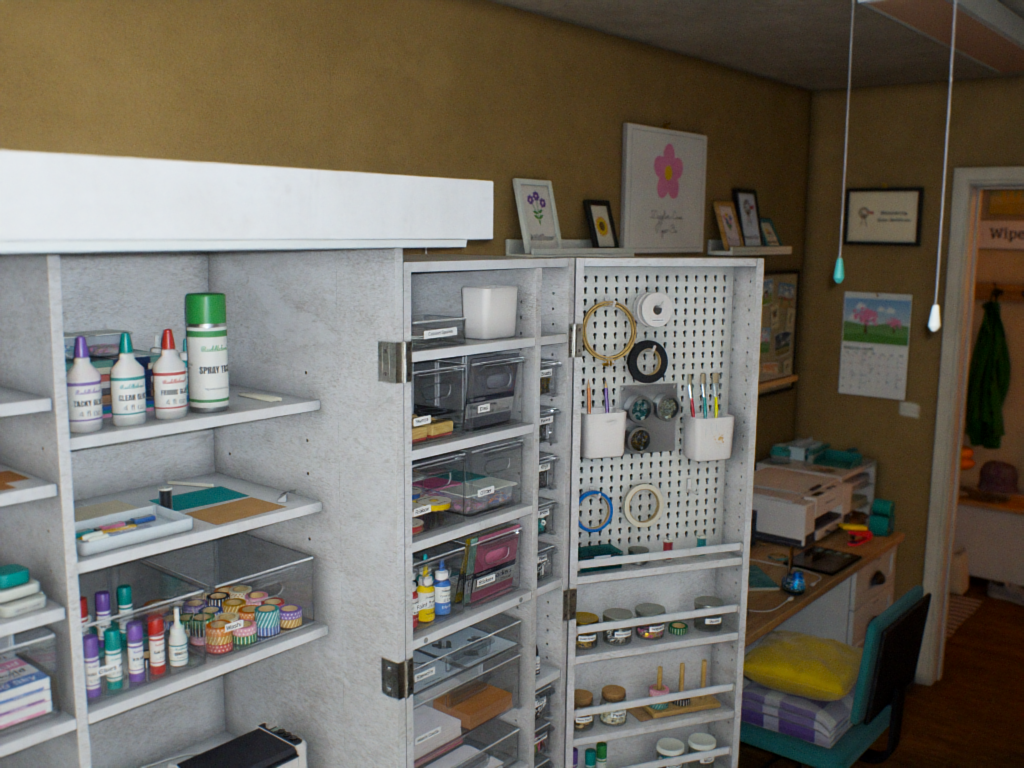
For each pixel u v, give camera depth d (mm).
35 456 1511
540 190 2836
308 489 1896
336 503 1847
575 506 2148
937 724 3799
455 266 1795
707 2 2597
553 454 2134
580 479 2267
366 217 1368
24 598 1490
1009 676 4216
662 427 2298
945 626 4151
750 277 2242
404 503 1758
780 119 3981
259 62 2096
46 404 1446
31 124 1747
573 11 2729
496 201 2721
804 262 4288
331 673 1915
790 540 3536
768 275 4022
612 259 2094
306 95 2198
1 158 990
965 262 3867
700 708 2374
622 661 2382
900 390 4078
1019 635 4654
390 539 1763
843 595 3458
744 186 3805
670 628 2339
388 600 1784
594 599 2330
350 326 1768
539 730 2248
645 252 3285
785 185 4077
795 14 2720
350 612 1857
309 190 1289
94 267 1840
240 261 1954
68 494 1478
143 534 1609
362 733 1875
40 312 1448
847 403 4236
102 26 1826
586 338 2179
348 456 1810
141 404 1592
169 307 1968
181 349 1999
